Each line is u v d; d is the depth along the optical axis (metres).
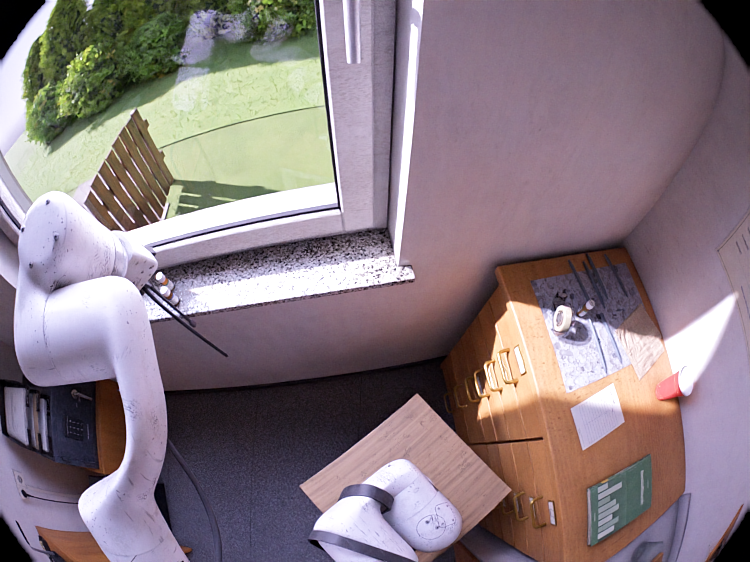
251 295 0.655
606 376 0.589
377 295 0.794
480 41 0.266
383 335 1.069
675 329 0.573
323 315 0.845
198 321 0.752
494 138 0.406
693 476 0.381
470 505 0.624
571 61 0.278
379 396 1.472
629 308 0.664
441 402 1.454
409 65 0.324
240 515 1.172
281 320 0.829
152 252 0.363
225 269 0.685
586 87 0.314
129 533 0.121
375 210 0.667
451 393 1.313
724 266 0.371
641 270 0.703
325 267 0.685
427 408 0.744
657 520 0.388
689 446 0.445
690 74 0.214
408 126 0.395
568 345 0.627
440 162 0.440
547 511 0.527
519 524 0.663
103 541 0.102
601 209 0.600
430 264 0.703
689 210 0.472
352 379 1.510
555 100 0.341
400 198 0.540
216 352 0.972
